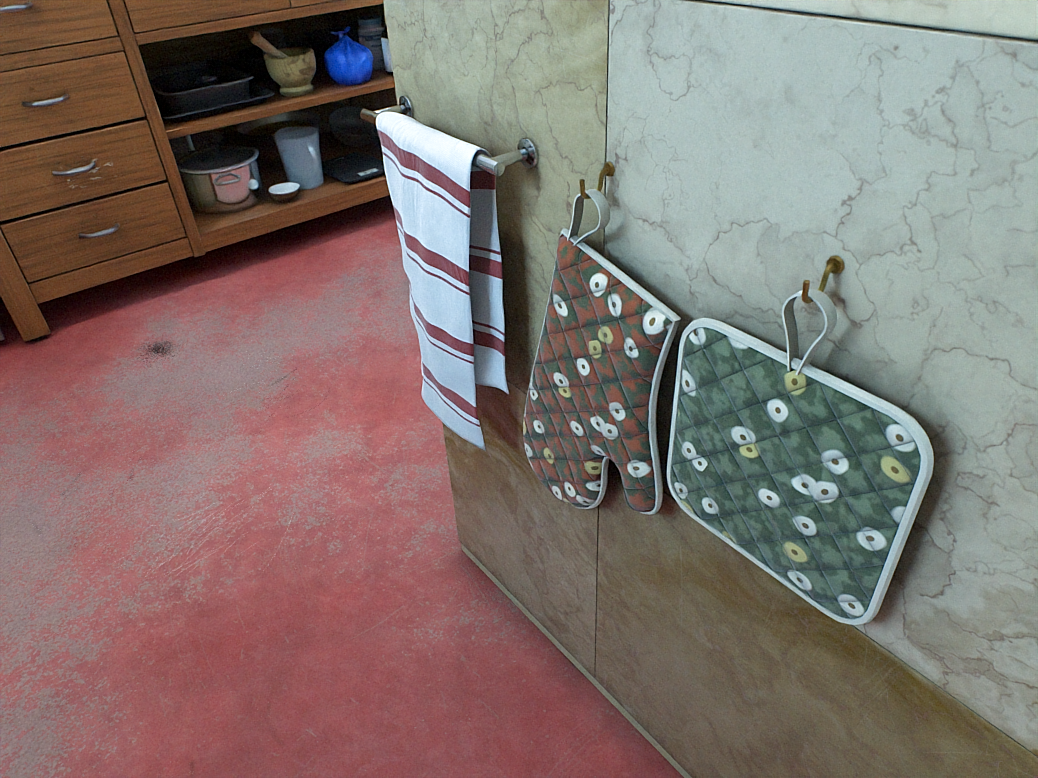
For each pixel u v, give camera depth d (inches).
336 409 59.55
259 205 81.85
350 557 46.82
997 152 13.82
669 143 20.01
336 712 38.34
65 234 68.22
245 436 57.34
